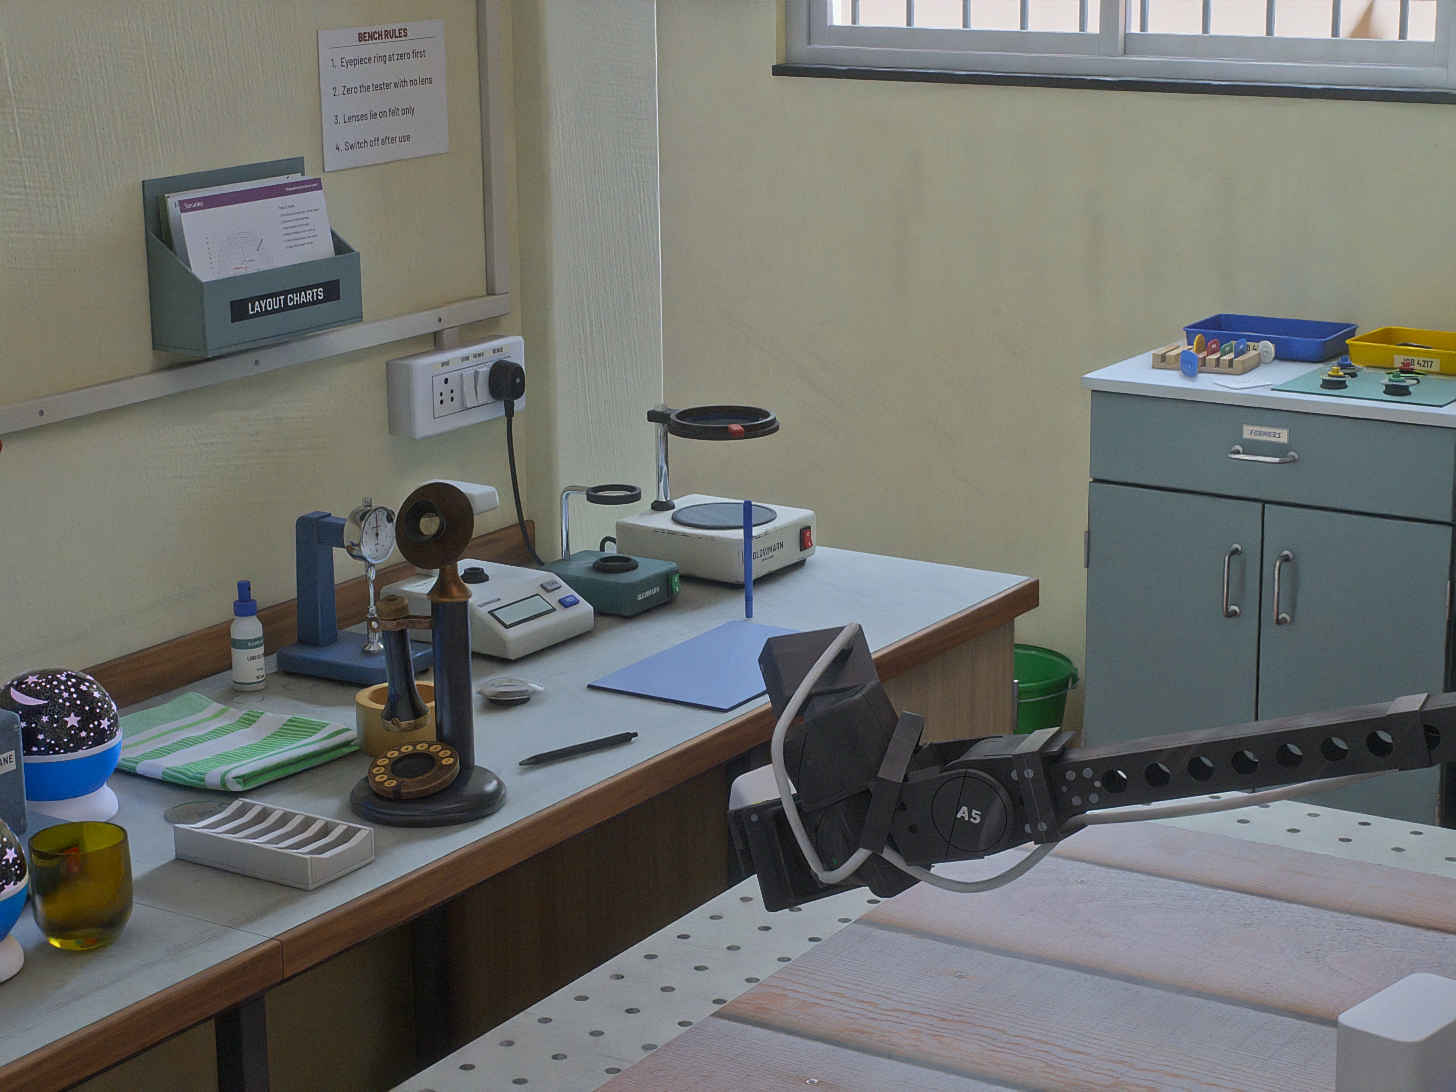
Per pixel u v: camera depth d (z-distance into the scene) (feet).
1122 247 16.256
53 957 7.410
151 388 9.399
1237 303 15.941
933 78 16.627
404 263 10.472
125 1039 7.051
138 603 9.548
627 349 11.462
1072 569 16.877
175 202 9.357
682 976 7.766
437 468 10.781
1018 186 16.538
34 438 9.070
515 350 10.855
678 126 17.751
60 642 9.274
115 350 9.316
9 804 7.824
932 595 10.720
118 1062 7.212
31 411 8.975
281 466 10.053
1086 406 16.597
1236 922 8.082
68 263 9.098
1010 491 16.997
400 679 8.610
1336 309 15.628
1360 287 15.526
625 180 11.307
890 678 10.054
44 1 8.882
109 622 9.447
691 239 17.877
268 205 9.624
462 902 10.575
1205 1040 7.311
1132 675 15.106
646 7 11.280
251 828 8.113
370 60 10.166
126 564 9.479
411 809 8.318
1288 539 14.448
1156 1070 7.141
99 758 8.314
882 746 5.856
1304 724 5.530
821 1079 7.113
